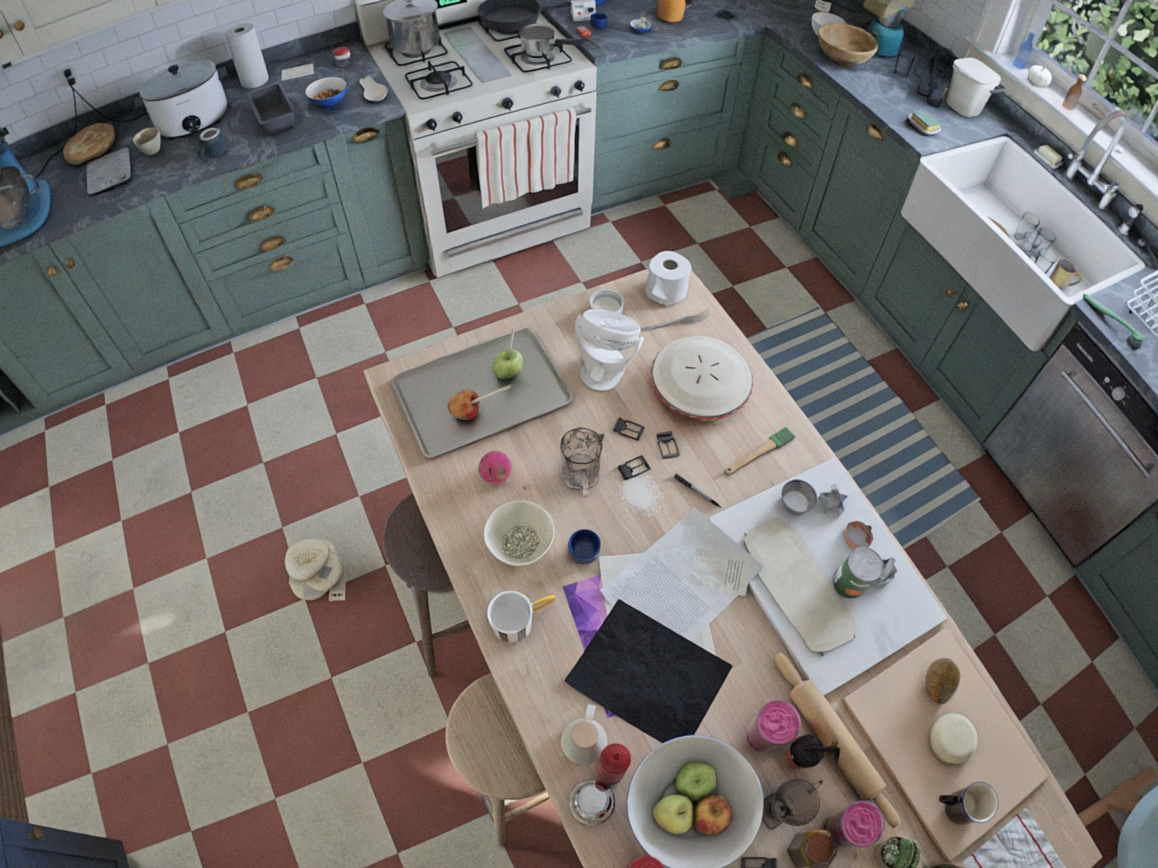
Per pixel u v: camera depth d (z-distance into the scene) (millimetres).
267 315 3035
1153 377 1951
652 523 1682
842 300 3300
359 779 2202
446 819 2148
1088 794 2146
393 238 3047
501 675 1494
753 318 3226
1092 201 2392
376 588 2545
